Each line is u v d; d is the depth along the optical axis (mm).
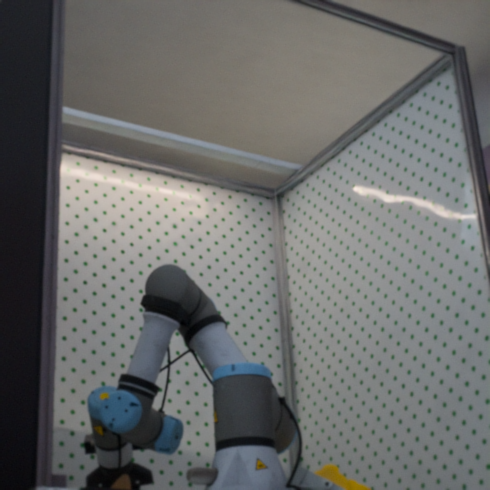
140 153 3749
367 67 3299
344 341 2147
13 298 1385
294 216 2417
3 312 1417
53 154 1386
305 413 2233
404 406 1935
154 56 3182
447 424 1820
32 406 1233
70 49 3125
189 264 2288
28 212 1391
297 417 2256
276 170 2400
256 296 2351
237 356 1614
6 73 1639
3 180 1541
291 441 1588
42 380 1245
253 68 3271
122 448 1683
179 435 1634
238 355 1617
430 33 3142
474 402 1768
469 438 1764
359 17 1833
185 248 2299
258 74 3305
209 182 2400
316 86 3388
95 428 1655
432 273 1928
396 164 2089
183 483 2069
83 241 2167
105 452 1680
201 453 2117
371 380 2041
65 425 1985
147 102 3428
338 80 3361
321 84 3379
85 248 2163
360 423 2049
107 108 3450
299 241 2378
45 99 1411
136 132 2205
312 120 3591
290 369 2302
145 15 2987
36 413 1225
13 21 1657
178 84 3336
